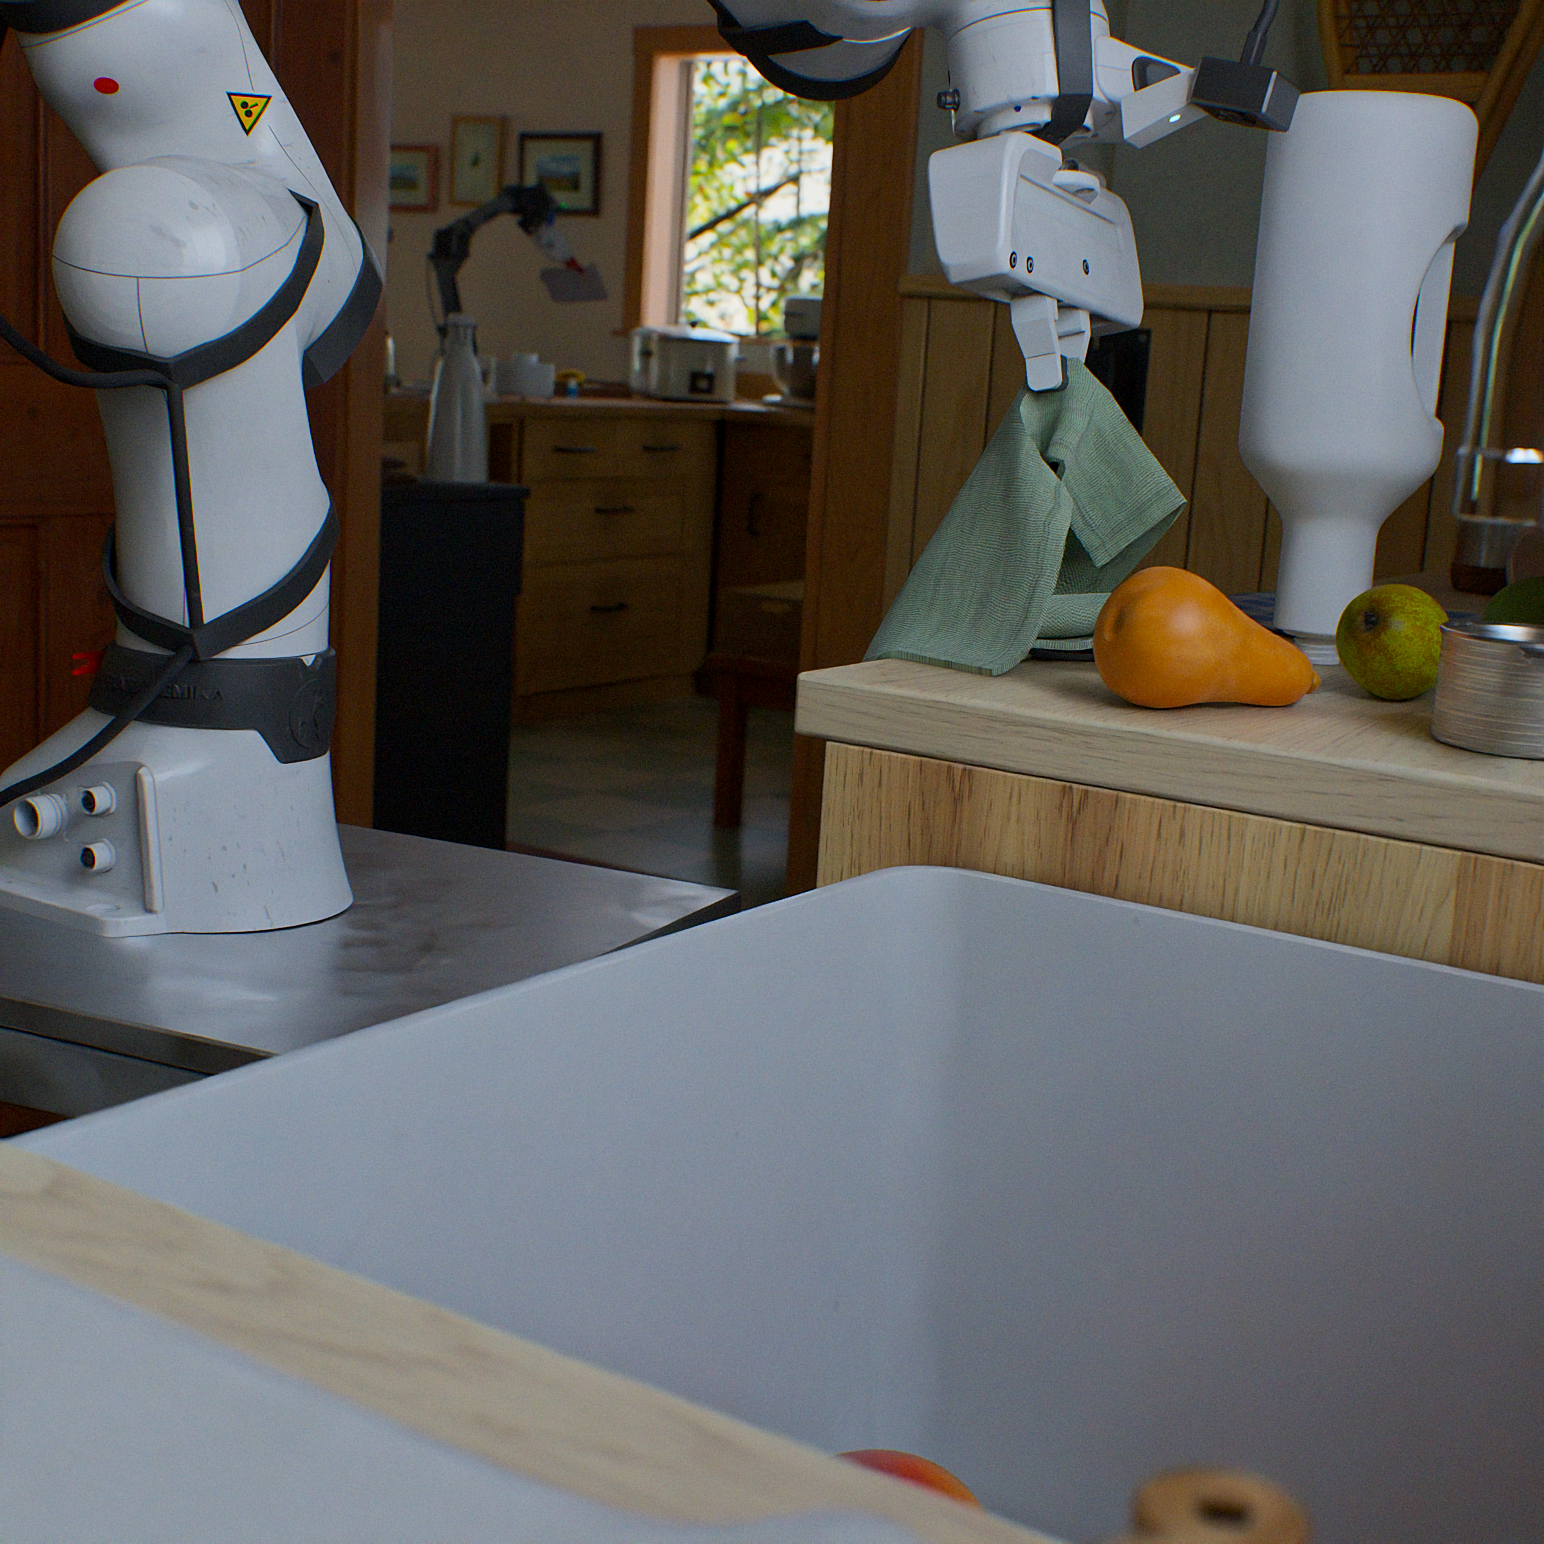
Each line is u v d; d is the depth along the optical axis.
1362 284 1.180
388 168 3.261
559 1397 0.448
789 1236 1.000
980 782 1.060
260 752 1.154
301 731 1.165
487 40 7.891
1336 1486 0.973
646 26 7.484
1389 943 0.958
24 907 1.166
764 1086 0.971
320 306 1.140
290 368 1.106
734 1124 0.954
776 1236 0.991
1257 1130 0.982
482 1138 0.815
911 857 1.087
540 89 7.787
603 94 7.640
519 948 1.156
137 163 1.052
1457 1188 0.935
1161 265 2.492
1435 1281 0.943
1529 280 0.606
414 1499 0.392
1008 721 1.048
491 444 6.096
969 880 1.054
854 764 1.099
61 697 2.925
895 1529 0.356
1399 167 1.168
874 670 1.133
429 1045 0.786
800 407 6.807
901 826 1.088
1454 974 0.930
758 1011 0.961
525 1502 0.393
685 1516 0.406
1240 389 2.447
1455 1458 0.943
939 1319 1.078
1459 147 1.179
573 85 7.706
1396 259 1.177
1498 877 0.929
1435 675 1.120
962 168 1.123
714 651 6.955
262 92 1.149
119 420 1.106
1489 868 0.930
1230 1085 0.988
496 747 3.903
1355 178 1.172
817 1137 1.012
